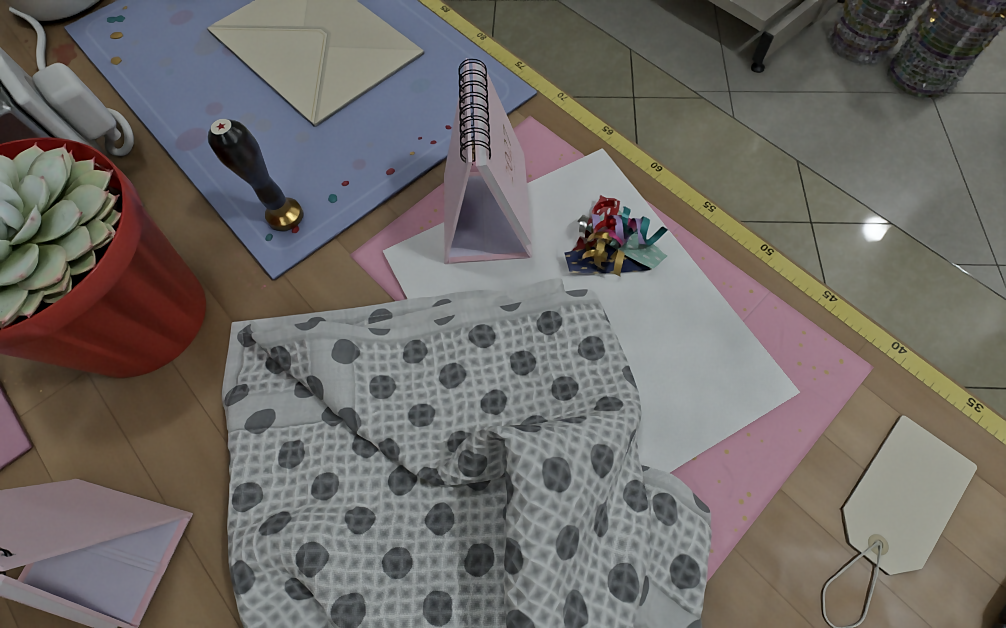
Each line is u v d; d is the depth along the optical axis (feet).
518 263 1.200
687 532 0.929
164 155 1.377
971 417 1.043
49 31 1.590
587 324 1.076
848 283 4.461
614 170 1.303
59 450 1.062
